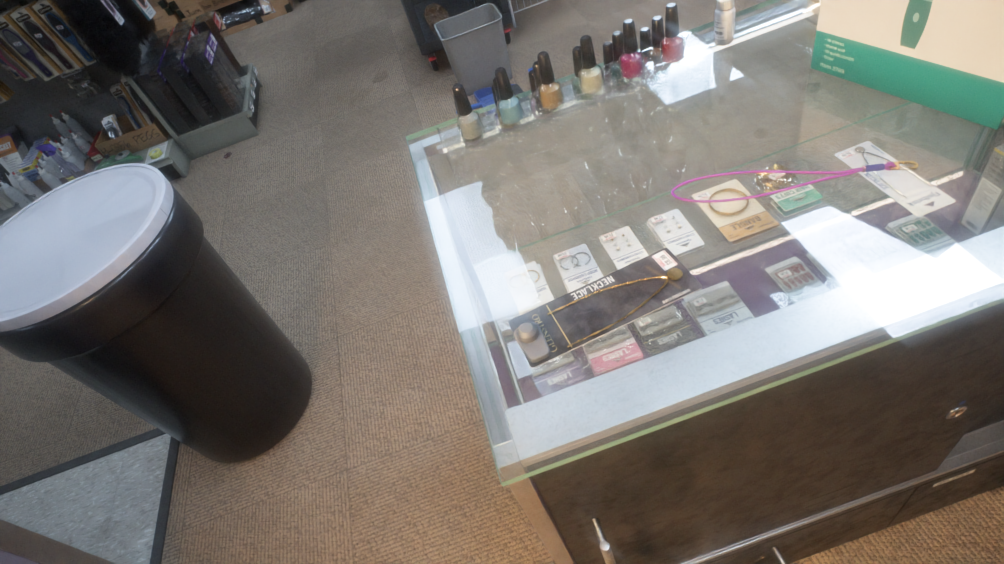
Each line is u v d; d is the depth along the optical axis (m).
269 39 3.992
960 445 0.955
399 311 1.965
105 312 1.175
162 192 1.284
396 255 2.159
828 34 0.739
